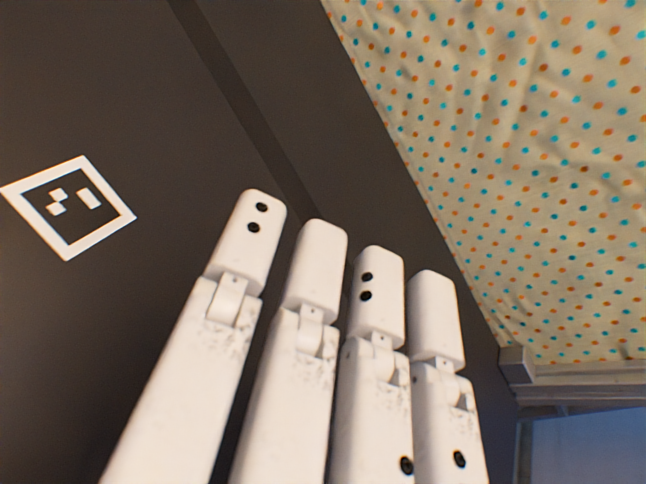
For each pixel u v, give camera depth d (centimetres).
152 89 22.8
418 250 43.9
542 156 40.4
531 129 39.7
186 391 6.1
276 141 30.2
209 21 28.4
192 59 26.0
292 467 6.2
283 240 27.5
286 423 6.6
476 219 47.4
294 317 8.3
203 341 6.8
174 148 22.8
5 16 17.8
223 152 25.6
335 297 9.0
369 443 7.1
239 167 26.3
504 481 43.2
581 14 33.5
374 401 7.7
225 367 6.7
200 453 5.7
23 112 17.2
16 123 16.9
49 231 16.6
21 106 17.2
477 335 49.8
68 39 19.8
